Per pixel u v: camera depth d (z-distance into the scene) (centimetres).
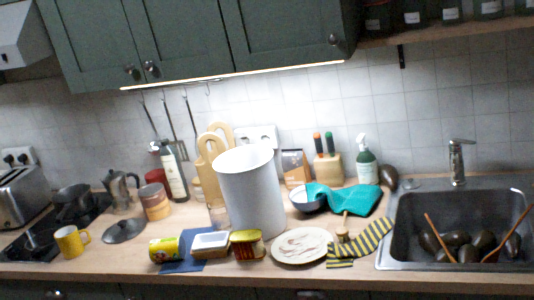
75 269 181.3
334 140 196.5
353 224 170.7
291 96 194.0
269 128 199.2
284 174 199.6
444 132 182.6
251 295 163.7
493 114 175.0
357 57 180.4
